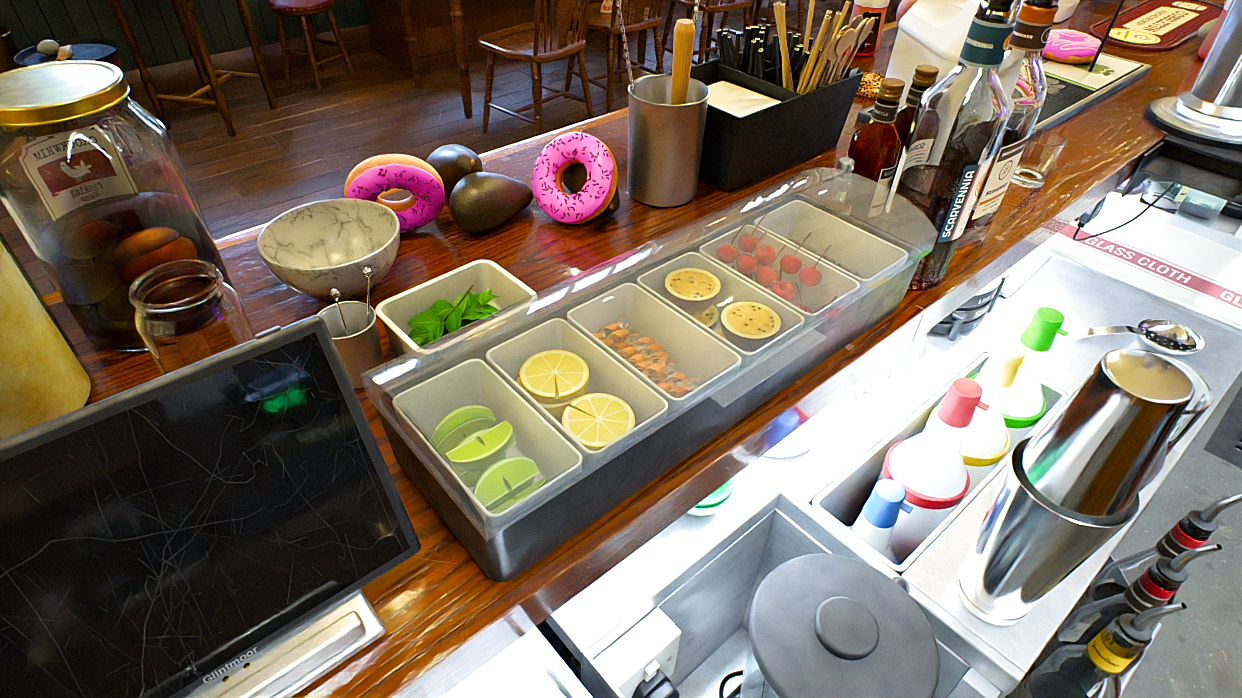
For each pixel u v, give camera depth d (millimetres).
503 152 961
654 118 780
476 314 633
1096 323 992
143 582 371
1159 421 466
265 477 400
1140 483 505
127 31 3072
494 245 783
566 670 579
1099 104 1140
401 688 416
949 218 673
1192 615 1573
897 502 710
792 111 872
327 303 697
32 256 2545
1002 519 576
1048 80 1183
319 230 731
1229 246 1252
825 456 795
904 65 853
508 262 758
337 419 419
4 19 3155
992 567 605
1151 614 656
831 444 809
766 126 853
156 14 3508
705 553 697
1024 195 899
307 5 3507
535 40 2934
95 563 357
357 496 435
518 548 445
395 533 456
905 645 548
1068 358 933
